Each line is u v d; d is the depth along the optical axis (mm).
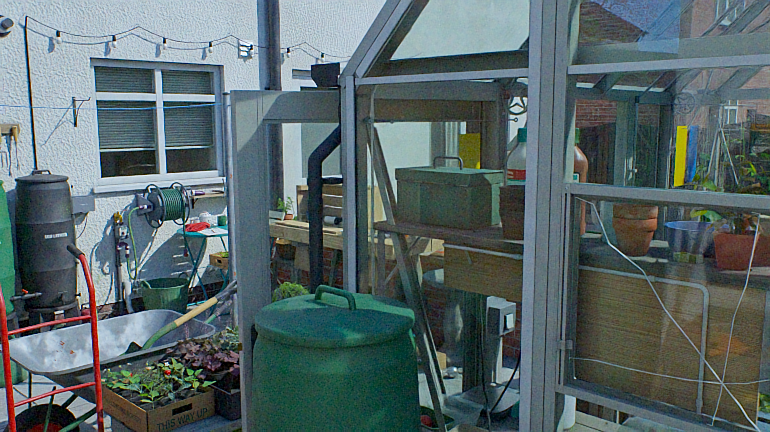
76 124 5401
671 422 1246
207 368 3028
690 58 1214
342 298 1581
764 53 1133
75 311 5179
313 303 1539
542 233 1393
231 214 4183
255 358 1479
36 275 4942
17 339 3391
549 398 1425
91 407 4046
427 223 1759
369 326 1414
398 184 1817
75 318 2747
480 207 1687
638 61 1279
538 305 1419
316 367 1373
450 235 1631
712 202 1155
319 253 1795
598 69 1278
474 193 1665
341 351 1379
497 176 1723
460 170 1742
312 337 1368
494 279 1825
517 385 4358
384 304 1553
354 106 1734
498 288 1820
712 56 1189
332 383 1371
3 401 4138
